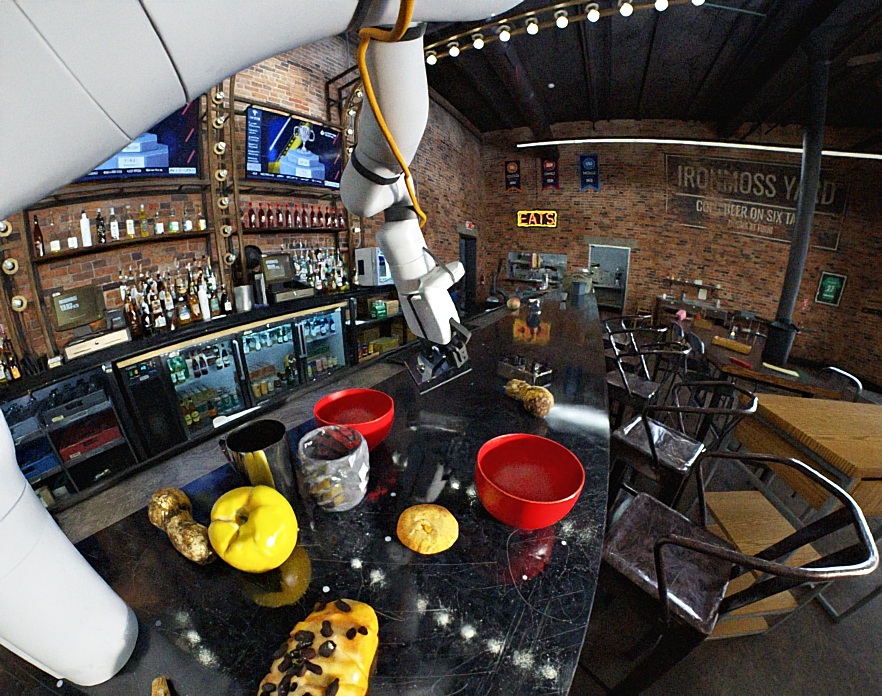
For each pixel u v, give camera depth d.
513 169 6.669
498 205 7.422
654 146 4.070
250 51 0.072
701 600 0.323
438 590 0.231
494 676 0.151
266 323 2.587
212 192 2.166
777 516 0.556
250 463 0.292
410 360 0.587
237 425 0.569
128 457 2.022
